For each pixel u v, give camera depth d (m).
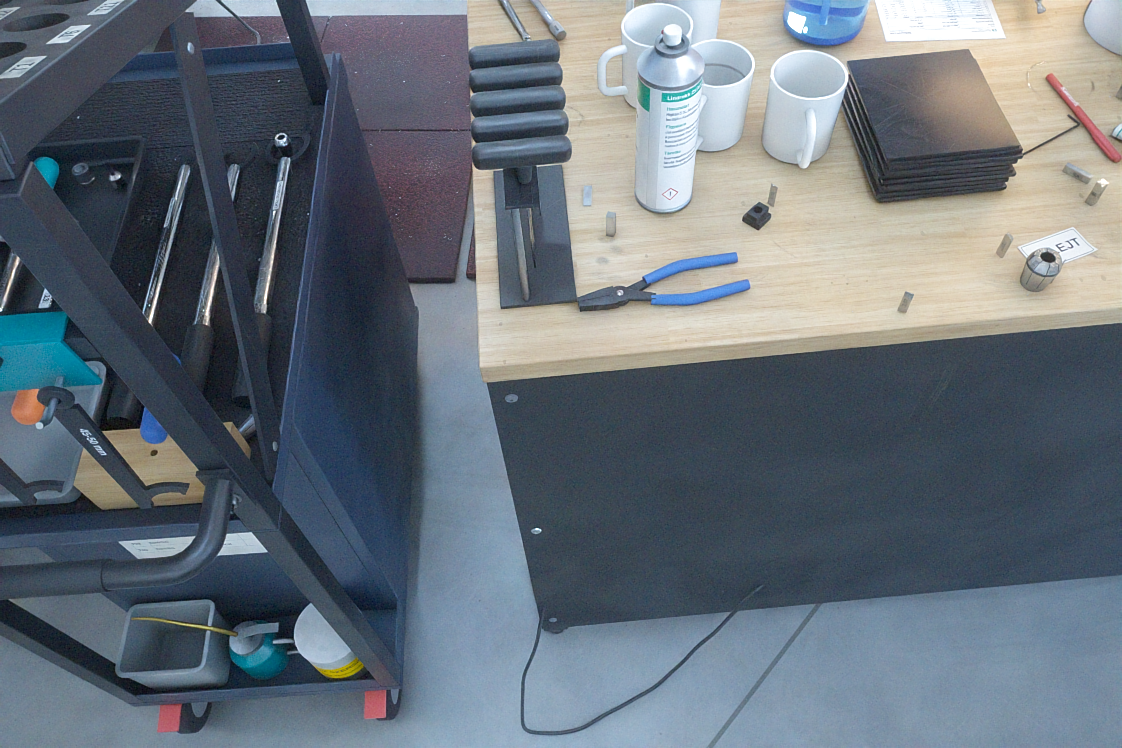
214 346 1.056
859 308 0.916
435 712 1.589
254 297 1.069
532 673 1.618
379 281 1.508
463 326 2.053
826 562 1.441
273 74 1.324
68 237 0.573
